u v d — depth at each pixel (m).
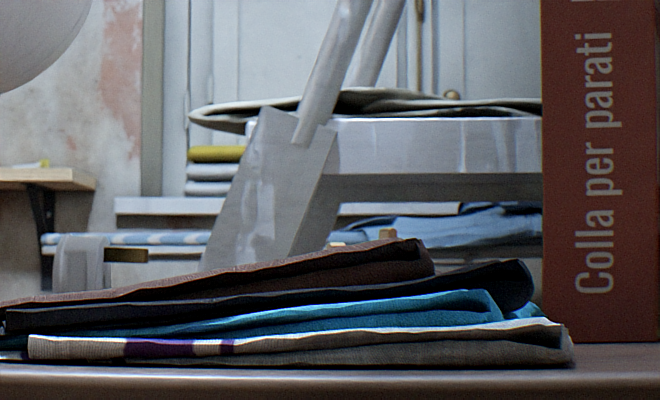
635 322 0.683
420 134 1.300
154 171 3.555
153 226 3.363
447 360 0.421
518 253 2.743
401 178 1.562
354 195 1.653
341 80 1.314
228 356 0.435
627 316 0.684
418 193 1.643
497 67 3.565
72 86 3.432
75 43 3.444
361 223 2.820
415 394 0.389
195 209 3.311
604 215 0.693
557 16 0.712
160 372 0.403
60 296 0.461
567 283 0.694
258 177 1.307
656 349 0.576
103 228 3.379
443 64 3.579
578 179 0.699
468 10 3.593
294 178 1.302
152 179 3.527
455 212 3.229
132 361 0.438
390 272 0.450
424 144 1.298
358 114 1.395
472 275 0.445
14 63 0.998
